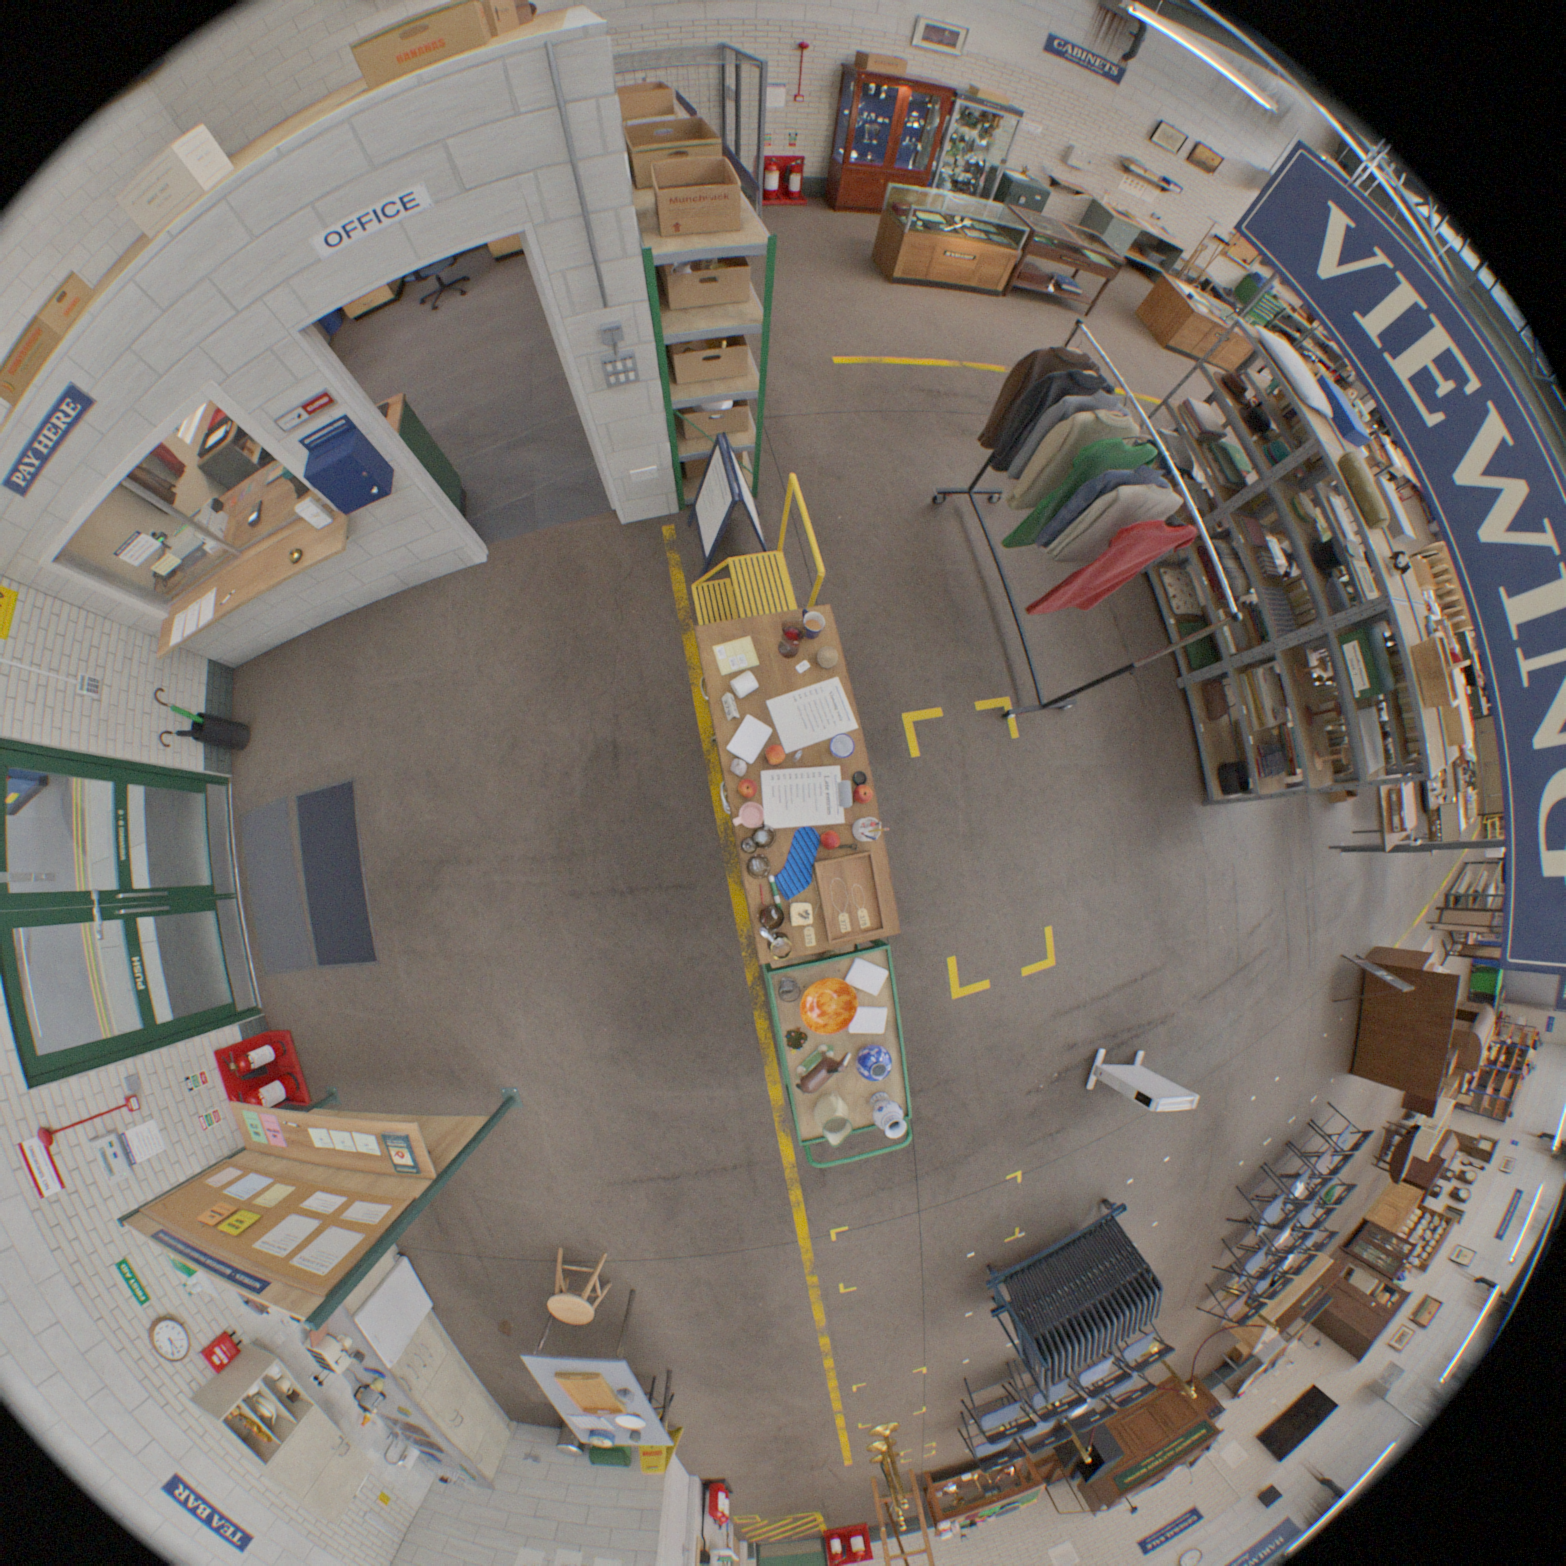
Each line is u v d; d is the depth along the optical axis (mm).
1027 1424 1800
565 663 2928
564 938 2824
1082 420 1505
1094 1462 1656
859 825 1860
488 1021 2792
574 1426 1859
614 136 682
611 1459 2052
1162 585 2835
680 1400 2544
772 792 1962
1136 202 2240
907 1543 1775
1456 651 1977
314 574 2427
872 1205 2693
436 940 2825
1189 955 2774
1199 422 1914
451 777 2889
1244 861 2812
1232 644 2302
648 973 2809
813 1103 2000
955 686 2905
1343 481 1054
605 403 1955
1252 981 2744
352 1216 1414
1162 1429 1620
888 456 3018
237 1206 1253
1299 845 2811
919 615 2936
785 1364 2579
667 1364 2585
